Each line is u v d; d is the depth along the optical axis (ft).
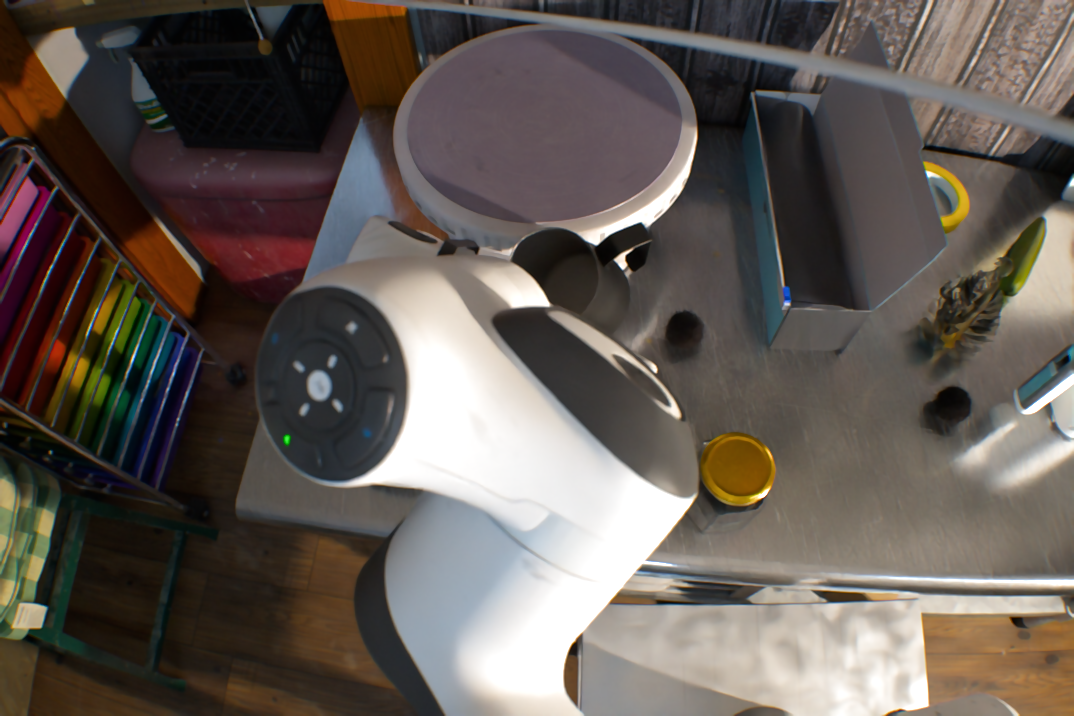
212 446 5.501
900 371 2.400
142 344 4.446
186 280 5.842
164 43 5.132
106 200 4.640
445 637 0.881
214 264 5.586
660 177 2.166
